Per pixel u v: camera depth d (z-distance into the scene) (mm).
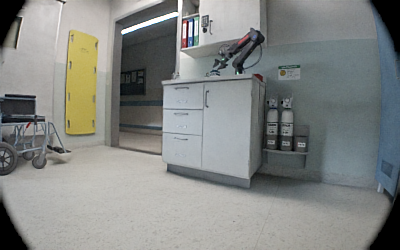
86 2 2714
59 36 2428
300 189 1440
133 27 4204
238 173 1421
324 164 1584
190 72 2279
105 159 2235
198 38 1880
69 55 2562
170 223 950
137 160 2259
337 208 1088
